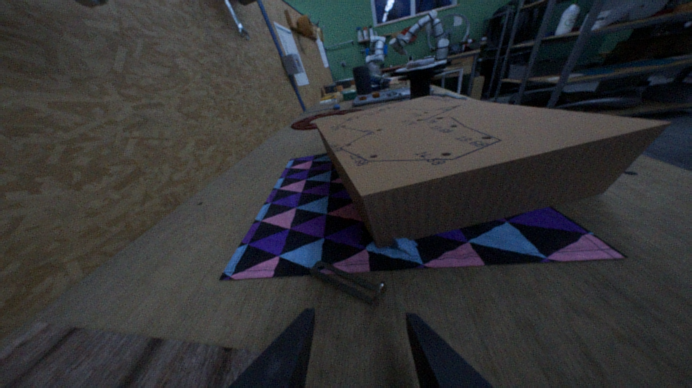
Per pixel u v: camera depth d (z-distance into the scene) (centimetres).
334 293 14.7
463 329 11.4
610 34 292.3
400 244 16.6
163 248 23.4
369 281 15.0
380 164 15.7
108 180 25.3
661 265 12.3
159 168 31.2
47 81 21.7
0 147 18.5
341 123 30.1
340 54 346.8
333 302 14.2
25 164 19.6
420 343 8.1
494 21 282.9
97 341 14.8
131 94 29.1
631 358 9.3
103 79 26.3
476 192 14.3
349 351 11.5
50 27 22.6
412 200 13.6
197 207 30.8
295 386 7.0
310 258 17.8
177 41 37.6
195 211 29.8
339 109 82.8
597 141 12.9
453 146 16.0
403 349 11.1
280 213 24.9
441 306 12.6
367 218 14.5
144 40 32.0
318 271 16.4
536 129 15.8
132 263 22.1
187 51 39.4
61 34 23.3
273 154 46.8
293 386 6.8
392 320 12.5
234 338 13.3
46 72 21.8
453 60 285.0
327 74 166.5
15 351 15.4
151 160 30.3
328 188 28.0
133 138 28.5
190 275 18.9
